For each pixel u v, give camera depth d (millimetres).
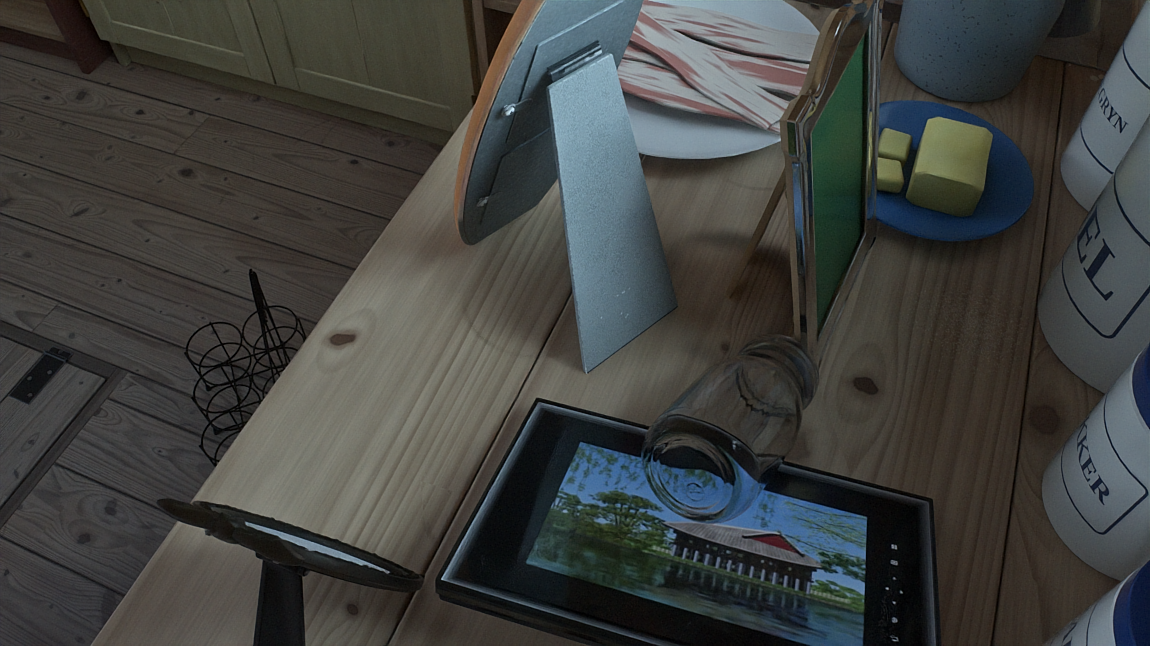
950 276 581
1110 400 425
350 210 1847
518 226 613
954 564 465
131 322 1682
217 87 2094
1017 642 440
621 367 543
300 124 2009
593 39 437
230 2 1807
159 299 1714
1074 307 516
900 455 504
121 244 1801
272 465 506
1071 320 520
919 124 656
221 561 473
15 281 1748
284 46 1846
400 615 456
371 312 571
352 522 485
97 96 2084
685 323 562
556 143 446
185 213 1850
